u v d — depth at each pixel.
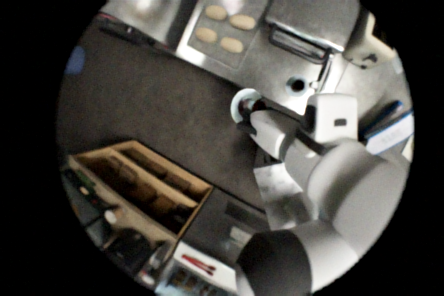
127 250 0.867
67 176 1.029
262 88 0.723
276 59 0.691
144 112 1.914
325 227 0.156
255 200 1.779
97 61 1.977
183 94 1.770
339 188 0.132
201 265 0.966
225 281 0.950
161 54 1.755
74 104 2.205
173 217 1.451
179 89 1.771
